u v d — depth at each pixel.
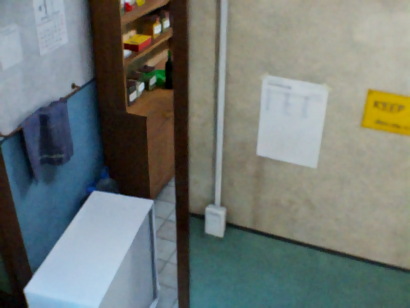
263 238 1.867
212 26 1.534
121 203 2.593
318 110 1.531
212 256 2.018
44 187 3.092
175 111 1.728
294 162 1.653
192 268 2.100
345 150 1.562
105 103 3.465
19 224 2.921
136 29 3.748
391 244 1.662
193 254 2.055
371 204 1.619
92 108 3.436
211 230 1.894
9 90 2.607
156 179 3.797
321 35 1.415
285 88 1.539
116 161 3.693
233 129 1.686
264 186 1.751
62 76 3.031
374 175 1.564
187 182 1.863
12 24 2.513
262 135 1.651
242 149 1.711
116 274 2.174
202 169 1.821
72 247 2.290
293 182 1.696
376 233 1.665
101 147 3.664
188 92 1.679
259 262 1.934
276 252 1.876
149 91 3.715
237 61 1.559
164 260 3.299
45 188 3.104
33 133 2.760
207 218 1.876
